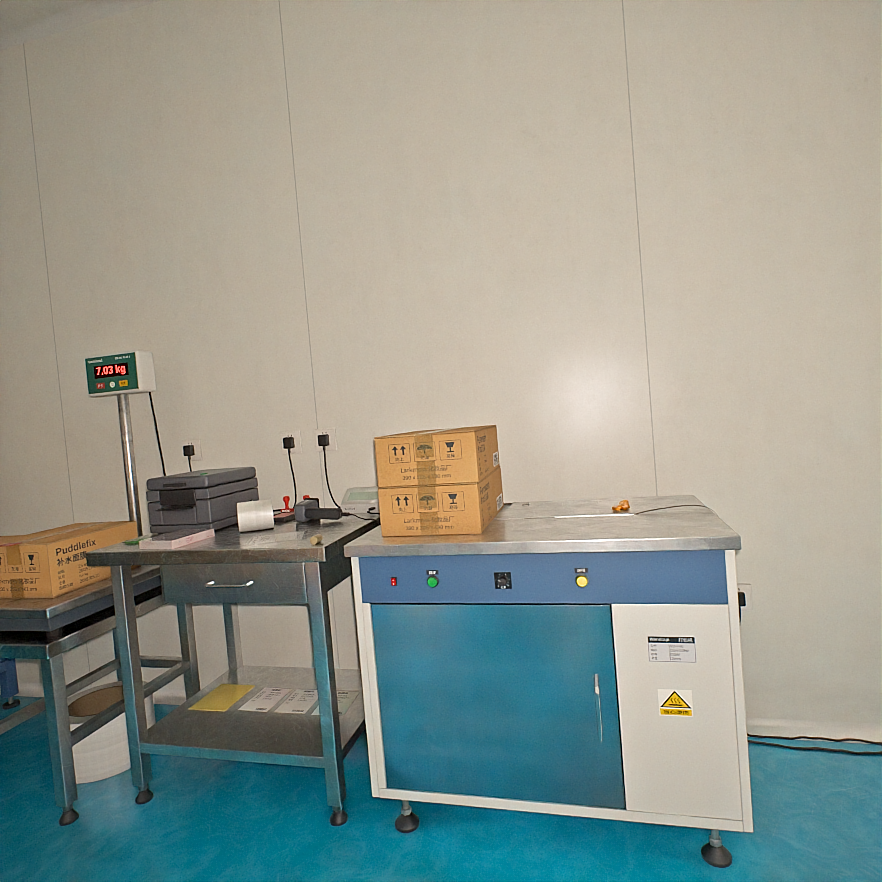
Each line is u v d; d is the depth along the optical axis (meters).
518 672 1.350
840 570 1.701
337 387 2.074
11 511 2.488
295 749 1.565
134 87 2.219
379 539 1.468
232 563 1.507
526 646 1.342
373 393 2.040
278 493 2.157
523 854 1.363
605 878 1.275
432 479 1.456
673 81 1.743
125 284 2.278
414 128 1.951
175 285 2.221
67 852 1.497
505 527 1.488
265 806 1.615
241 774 1.776
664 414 1.801
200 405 2.222
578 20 1.801
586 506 1.697
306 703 1.820
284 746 1.585
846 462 1.682
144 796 1.678
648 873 1.278
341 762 1.532
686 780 1.268
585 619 1.304
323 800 1.620
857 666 1.704
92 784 1.789
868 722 1.705
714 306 1.748
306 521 1.847
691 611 1.246
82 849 1.504
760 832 1.370
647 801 1.291
